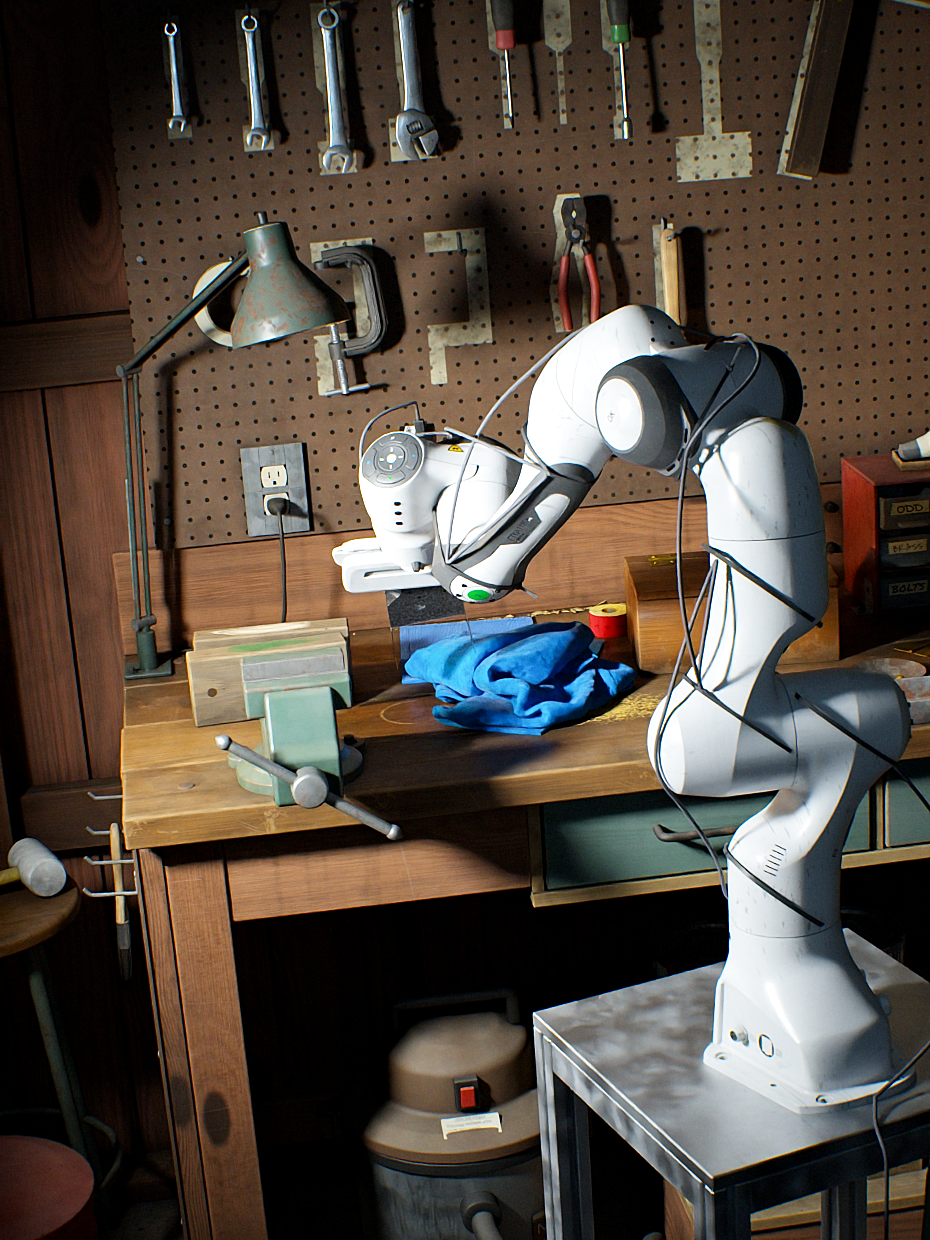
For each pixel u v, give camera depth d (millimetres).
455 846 2735
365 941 3503
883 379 3214
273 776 2481
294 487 3138
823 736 2164
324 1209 3424
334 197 3038
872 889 3594
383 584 2722
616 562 3257
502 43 2959
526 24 3003
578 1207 2466
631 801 2743
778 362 2223
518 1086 3018
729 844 2286
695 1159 2109
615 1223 3341
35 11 3036
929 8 3066
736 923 2252
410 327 3104
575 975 3567
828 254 3150
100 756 3360
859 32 3064
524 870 2756
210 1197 2827
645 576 3000
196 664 2873
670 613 2945
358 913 3486
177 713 2956
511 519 2403
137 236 3018
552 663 2860
